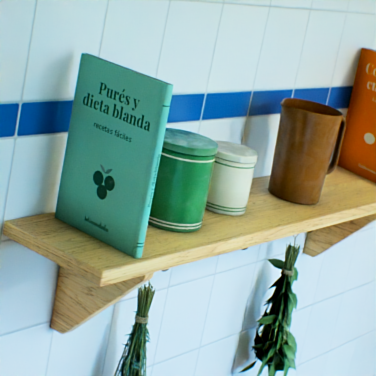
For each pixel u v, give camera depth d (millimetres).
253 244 1717
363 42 2253
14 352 1630
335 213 1931
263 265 2192
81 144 1531
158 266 1514
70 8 1500
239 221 1756
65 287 1650
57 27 1490
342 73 2218
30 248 1491
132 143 1470
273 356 2224
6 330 1599
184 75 1769
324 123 1890
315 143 1899
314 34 2075
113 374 1868
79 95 1525
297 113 1890
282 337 2193
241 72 1906
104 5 1556
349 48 2210
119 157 1487
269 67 1977
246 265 2135
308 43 2067
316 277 2415
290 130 1906
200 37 1773
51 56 1498
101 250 1487
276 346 2191
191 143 1621
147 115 1449
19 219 1537
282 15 1959
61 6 1484
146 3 1632
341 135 1989
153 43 1676
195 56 1778
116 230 1502
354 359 2752
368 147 2230
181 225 1629
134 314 1864
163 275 1901
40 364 1691
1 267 1548
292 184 1923
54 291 1664
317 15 2062
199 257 1596
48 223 1547
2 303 1573
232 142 1829
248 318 2210
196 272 1989
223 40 1830
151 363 1958
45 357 1696
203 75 1813
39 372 1696
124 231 1492
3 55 1423
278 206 1892
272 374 2197
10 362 1629
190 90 1796
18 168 1514
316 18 2062
